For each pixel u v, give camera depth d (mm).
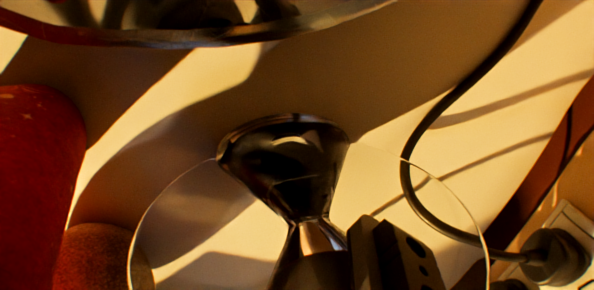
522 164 237
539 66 192
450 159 217
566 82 205
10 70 129
